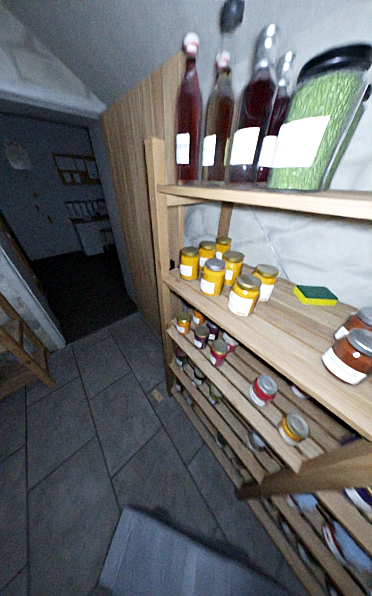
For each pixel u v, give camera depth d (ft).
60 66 2.929
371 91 0.804
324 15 1.245
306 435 1.407
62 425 3.753
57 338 5.157
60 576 2.339
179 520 2.742
